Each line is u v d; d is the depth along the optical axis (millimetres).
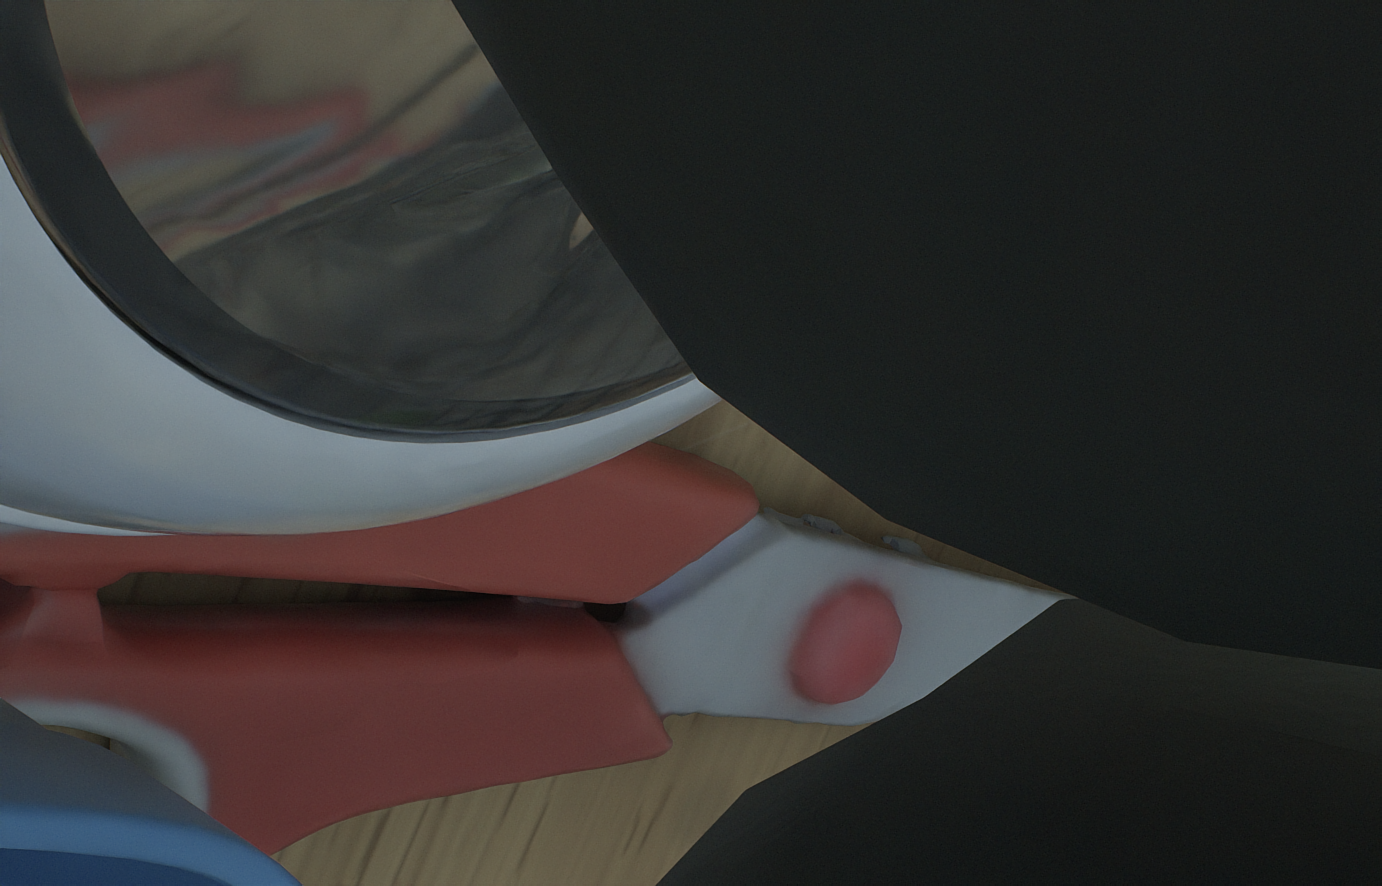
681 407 145
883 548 326
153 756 283
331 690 289
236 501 138
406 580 289
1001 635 338
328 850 313
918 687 334
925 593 329
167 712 280
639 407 143
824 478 328
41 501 139
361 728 293
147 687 278
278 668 285
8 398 130
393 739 295
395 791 298
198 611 285
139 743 281
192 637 282
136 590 289
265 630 287
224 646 283
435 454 138
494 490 144
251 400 133
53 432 132
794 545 317
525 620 304
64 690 274
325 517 141
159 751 282
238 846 165
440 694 296
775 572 317
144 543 272
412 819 317
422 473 139
